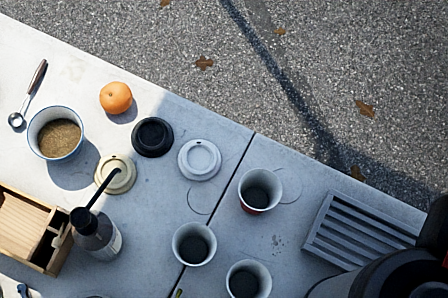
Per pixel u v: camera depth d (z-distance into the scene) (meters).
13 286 1.057
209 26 1.977
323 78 1.887
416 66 1.867
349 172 1.797
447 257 0.622
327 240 1.020
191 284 1.027
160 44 1.977
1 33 1.200
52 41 1.183
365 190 1.040
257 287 1.008
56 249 0.991
